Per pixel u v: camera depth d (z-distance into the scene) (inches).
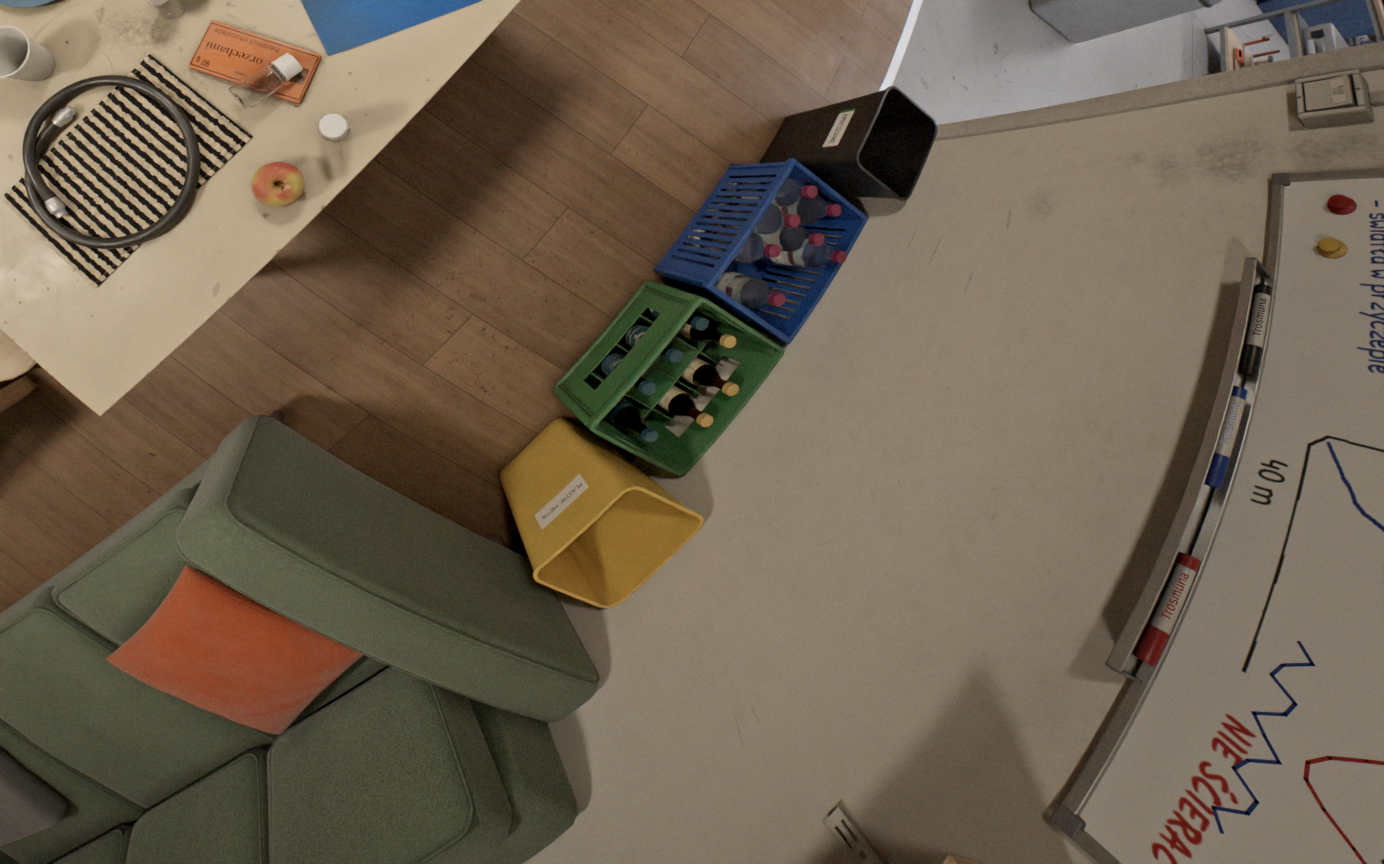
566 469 36.41
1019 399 17.54
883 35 60.02
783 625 16.27
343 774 14.55
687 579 24.35
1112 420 12.04
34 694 20.04
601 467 33.62
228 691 19.41
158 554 27.32
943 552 13.75
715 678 15.45
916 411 23.16
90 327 23.80
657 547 28.12
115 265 24.89
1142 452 9.78
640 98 57.28
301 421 45.28
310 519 27.45
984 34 60.15
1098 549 8.27
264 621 23.15
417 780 12.76
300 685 20.08
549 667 19.58
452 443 44.47
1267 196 11.17
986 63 58.55
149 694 21.25
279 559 23.17
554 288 50.30
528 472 39.73
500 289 50.34
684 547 27.49
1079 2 53.41
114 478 41.96
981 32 60.26
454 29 29.64
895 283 34.10
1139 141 20.68
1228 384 7.89
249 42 28.81
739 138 55.60
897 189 39.93
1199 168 15.63
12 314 23.78
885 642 11.57
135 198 26.12
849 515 20.34
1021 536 11.37
